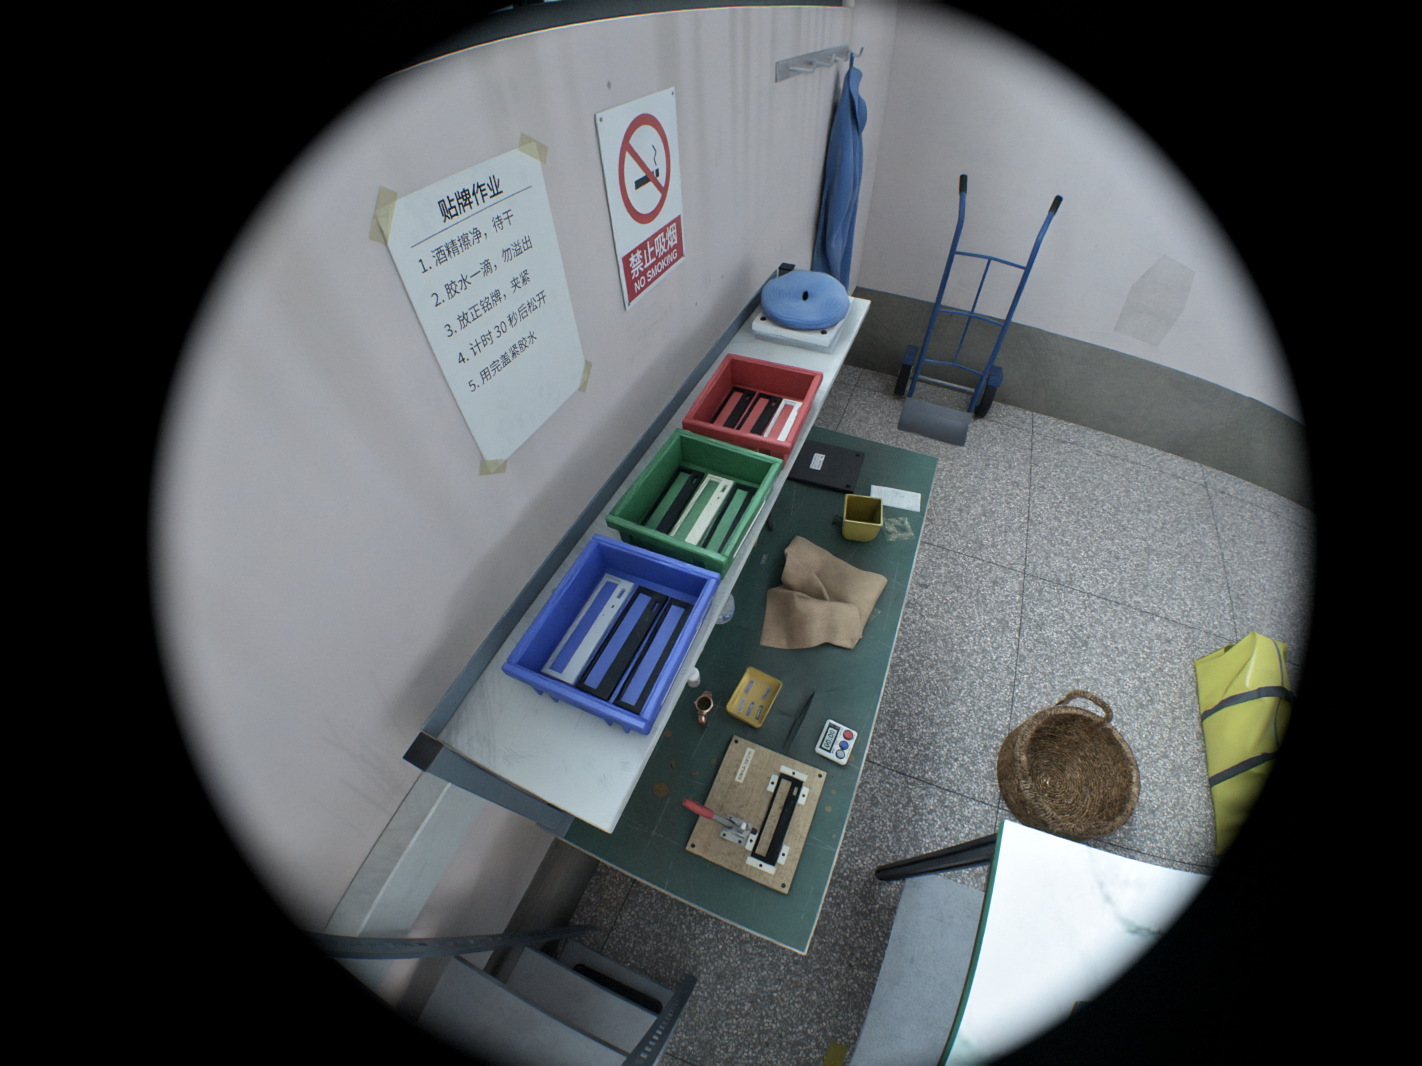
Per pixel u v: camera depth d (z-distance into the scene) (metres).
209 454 0.298
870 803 1.575
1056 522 2.271
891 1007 1.070
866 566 1.168
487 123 0.413
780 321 0.946
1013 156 1.906
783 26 0.866
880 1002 1.078
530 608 0.628
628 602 0.620
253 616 0.363
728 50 0.731
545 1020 0.634
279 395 0.337
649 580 0.643
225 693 0.349
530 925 1.098
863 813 1.557
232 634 0.348
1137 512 2.308
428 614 0.559
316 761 0.455
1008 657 1.872
